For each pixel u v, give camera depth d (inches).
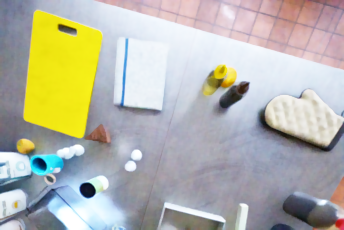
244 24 54.49
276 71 27.00
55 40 27.84
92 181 28.41
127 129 30.92
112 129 31.12
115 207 34.89
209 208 33.41
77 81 29.11
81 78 28.95
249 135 29.61
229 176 31.60
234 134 29.75
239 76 27.56
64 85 29.43
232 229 34.12
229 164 31.07
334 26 52.90
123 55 27.34
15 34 28.52
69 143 32.36
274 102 26.88
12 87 30.65
